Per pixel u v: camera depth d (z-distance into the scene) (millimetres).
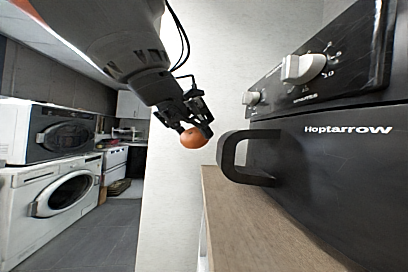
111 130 2220
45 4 89
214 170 275
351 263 86
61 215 891
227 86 380
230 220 121
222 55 378
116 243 854
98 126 1981
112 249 812
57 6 90
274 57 397
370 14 66
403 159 59
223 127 379
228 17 380
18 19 799
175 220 365
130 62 121
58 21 97
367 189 67
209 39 374
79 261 729
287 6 401
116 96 2259
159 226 360
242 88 386
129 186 1656
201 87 371
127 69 127
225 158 123
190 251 370
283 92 128
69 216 952
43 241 796
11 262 658
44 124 775
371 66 63
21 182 660
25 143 701
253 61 389
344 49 76
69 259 736
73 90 1486
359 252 67
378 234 63
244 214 131
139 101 2178
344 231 73
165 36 359
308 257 88
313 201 89
